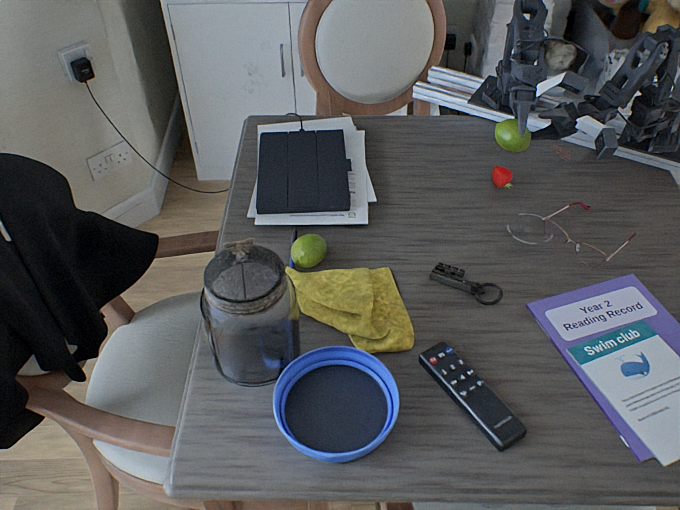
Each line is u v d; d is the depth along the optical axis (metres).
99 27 1.884
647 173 1.329
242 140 1.433
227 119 2.340
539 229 1.213
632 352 1.000
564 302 1.078
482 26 2.564
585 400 0.951
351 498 0.864
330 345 1.026
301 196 1.228
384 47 1.744
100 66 1.946
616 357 0.994
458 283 1.097
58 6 1.769
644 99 1.260
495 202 1.269
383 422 0.925
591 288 1.100
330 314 1.049
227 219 1.242
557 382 0.973
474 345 1.023
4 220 1.073
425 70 1.840
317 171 1.287
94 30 1.877
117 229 1.287
